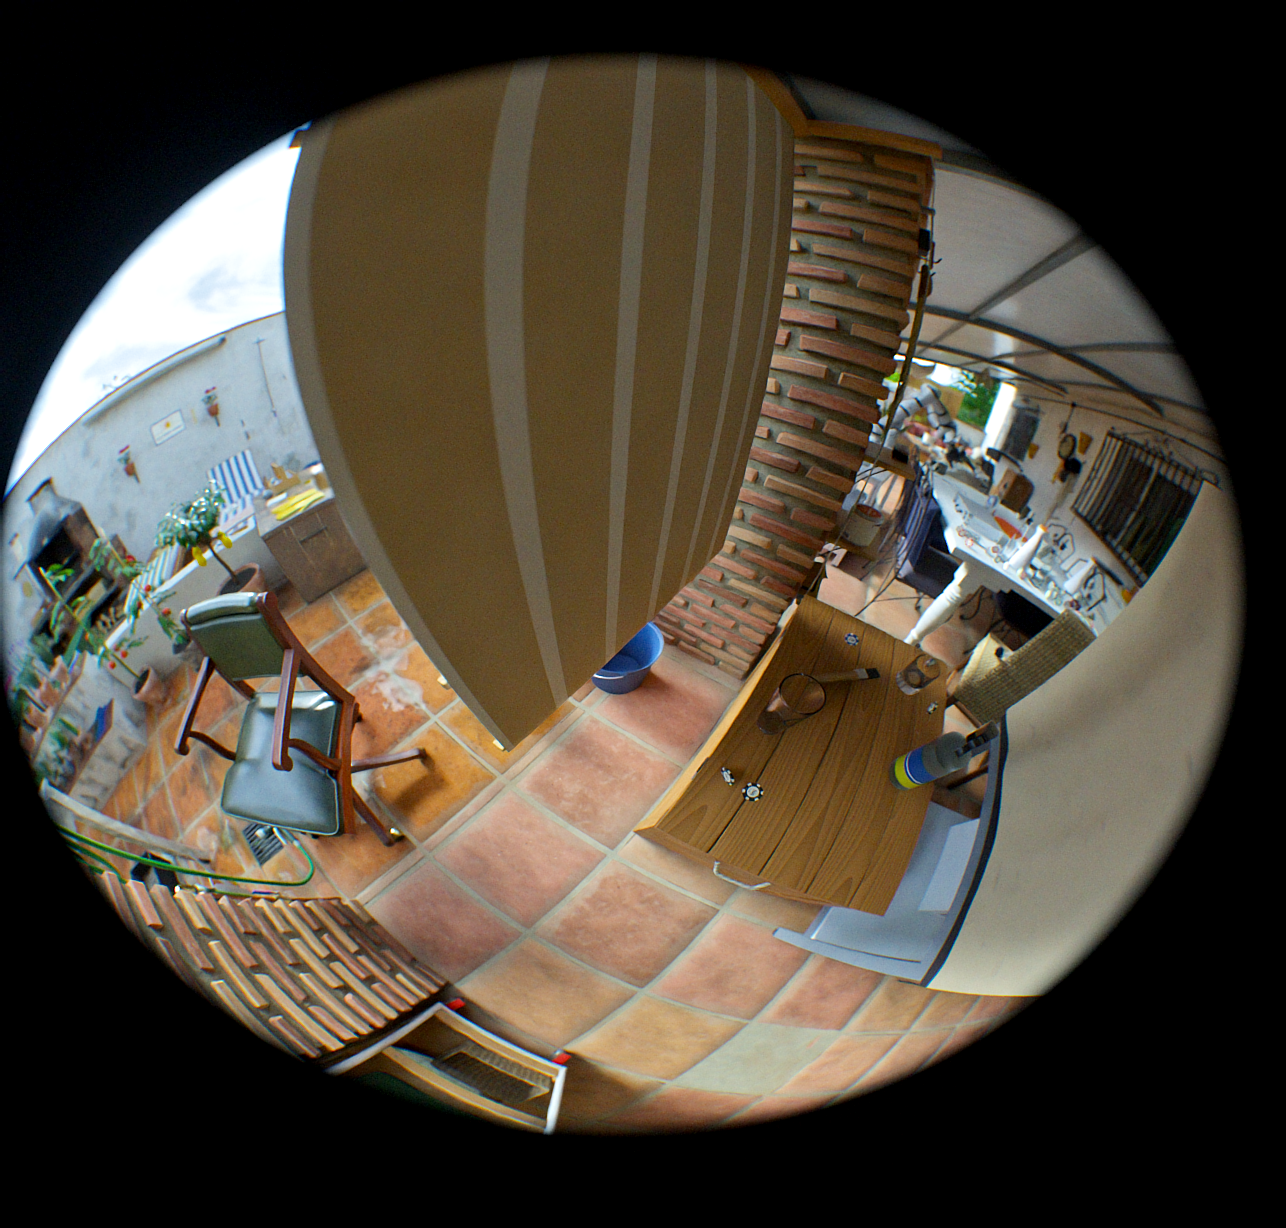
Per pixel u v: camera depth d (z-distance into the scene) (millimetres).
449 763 1037
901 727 597
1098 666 225
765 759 568
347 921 411
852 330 439
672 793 797
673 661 1437
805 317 472
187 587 1032
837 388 560
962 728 1105
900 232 197
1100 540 1168
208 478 1791
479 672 337
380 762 897
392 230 64
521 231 110
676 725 1215
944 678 691
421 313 117
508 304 150
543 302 165
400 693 1227
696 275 243
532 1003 374
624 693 1307
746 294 332
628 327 235
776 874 393
